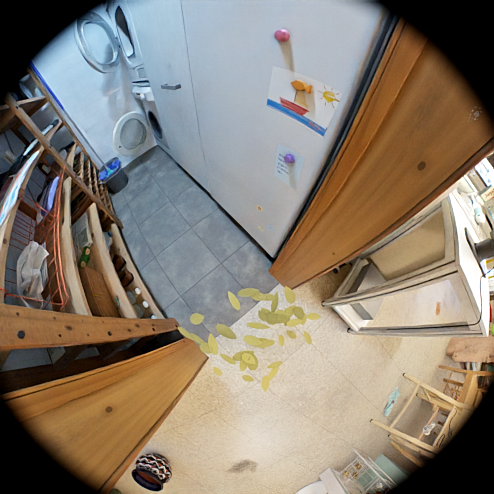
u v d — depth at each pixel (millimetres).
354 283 862
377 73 73
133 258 1062
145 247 1093
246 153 512
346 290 863
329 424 613
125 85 687
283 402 733
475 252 142
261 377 813
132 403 184
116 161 1118
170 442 538
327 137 257
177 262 1062
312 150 314
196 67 296
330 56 107
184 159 1069
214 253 1089
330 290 1012
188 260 1069
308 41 102
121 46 333
